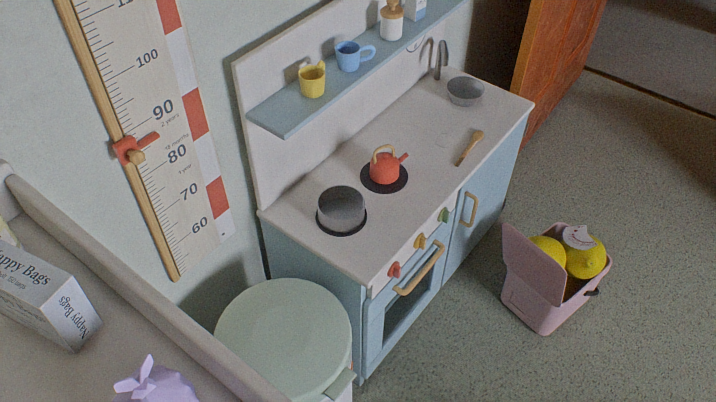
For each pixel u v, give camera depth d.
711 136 2.275
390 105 1.539
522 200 2.025
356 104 1.390
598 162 2.163
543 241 1.544
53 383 0.618
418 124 1.487
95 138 0.872
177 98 0.950
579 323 1.692
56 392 0.611
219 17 0.960
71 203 0.892
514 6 2.066
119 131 0.883
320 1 1.157
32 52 0.731
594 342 1.650
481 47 1.992
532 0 1.560
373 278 1.160
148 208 1.013
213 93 1.033
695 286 1.786
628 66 2.597
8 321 0.668
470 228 1.646
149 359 0.531
